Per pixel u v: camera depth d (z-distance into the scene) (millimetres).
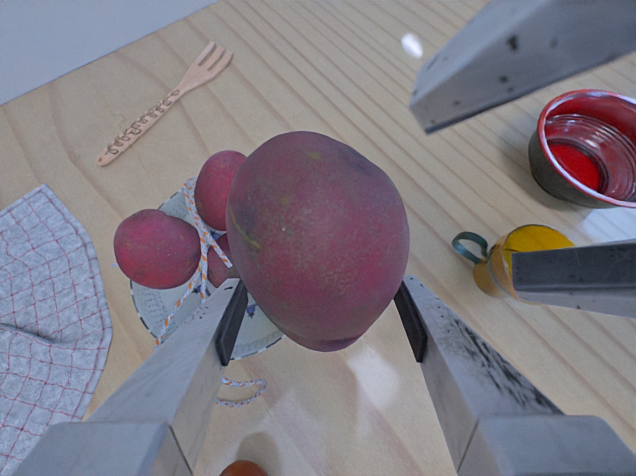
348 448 315
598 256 72
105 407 65
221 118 472
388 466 309
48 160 442
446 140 458
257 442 316
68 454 54
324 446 315
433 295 101
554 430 55
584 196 361
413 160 445
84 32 478
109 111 476
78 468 52
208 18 556
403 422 323
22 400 326
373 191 77
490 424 56
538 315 365
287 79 502
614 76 507
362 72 508
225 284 112
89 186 427
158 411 64
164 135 460
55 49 470
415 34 543
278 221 72
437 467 309
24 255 371
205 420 79
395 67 513
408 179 433
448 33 544
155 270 250
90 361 335
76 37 476
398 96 490
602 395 334
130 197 421
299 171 73
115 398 68
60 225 399
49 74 490
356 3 573
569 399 332
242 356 255
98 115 473
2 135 458
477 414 61
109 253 391
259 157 81
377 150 451
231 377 339
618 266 68
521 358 347
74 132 461
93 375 335
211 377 84
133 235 240
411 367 343
